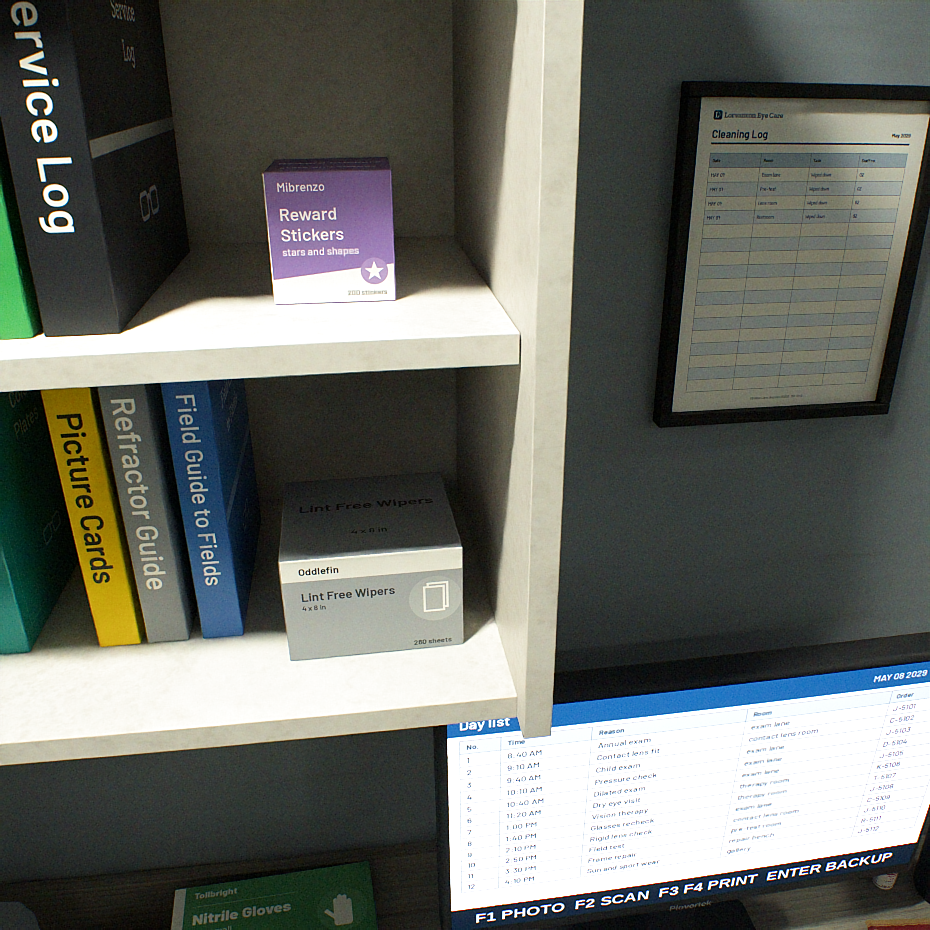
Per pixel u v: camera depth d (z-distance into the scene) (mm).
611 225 740
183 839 965
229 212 675
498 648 587
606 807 824
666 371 784
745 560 914
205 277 574
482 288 542
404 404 766
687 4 672
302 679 557
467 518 746
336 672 564
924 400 863
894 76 719
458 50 618
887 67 715
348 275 504
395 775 970
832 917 1026
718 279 763
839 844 904
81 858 956
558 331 423
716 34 685
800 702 803
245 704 535
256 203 676
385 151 674
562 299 416
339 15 628
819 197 745
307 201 483
